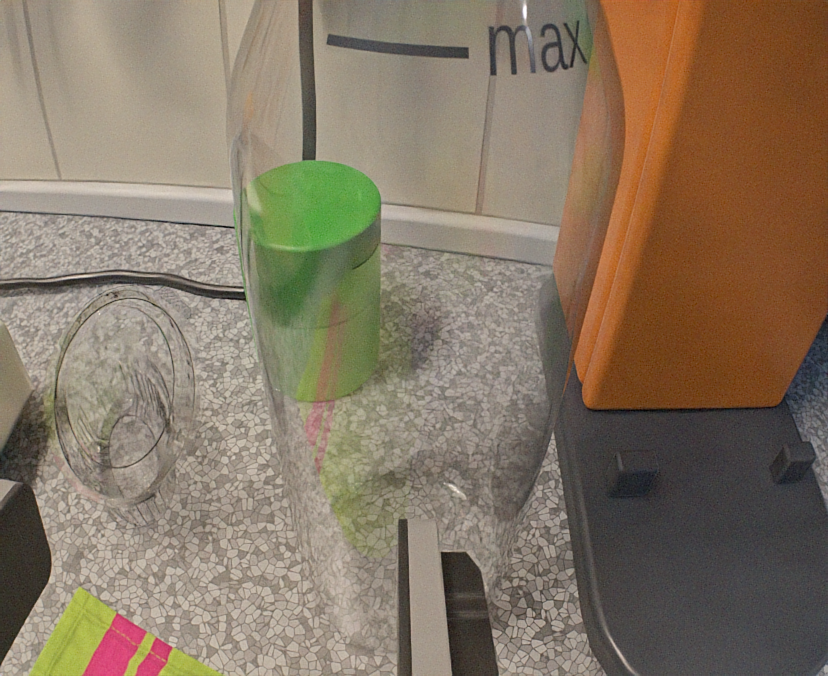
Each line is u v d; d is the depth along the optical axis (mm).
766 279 218
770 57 160
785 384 259
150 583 222
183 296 338
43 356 299
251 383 298
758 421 267
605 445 256
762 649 190
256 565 234
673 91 172
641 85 196
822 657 184
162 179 372
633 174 209
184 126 346
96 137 355
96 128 351
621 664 192
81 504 242
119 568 224
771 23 152
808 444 235
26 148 364
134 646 201
